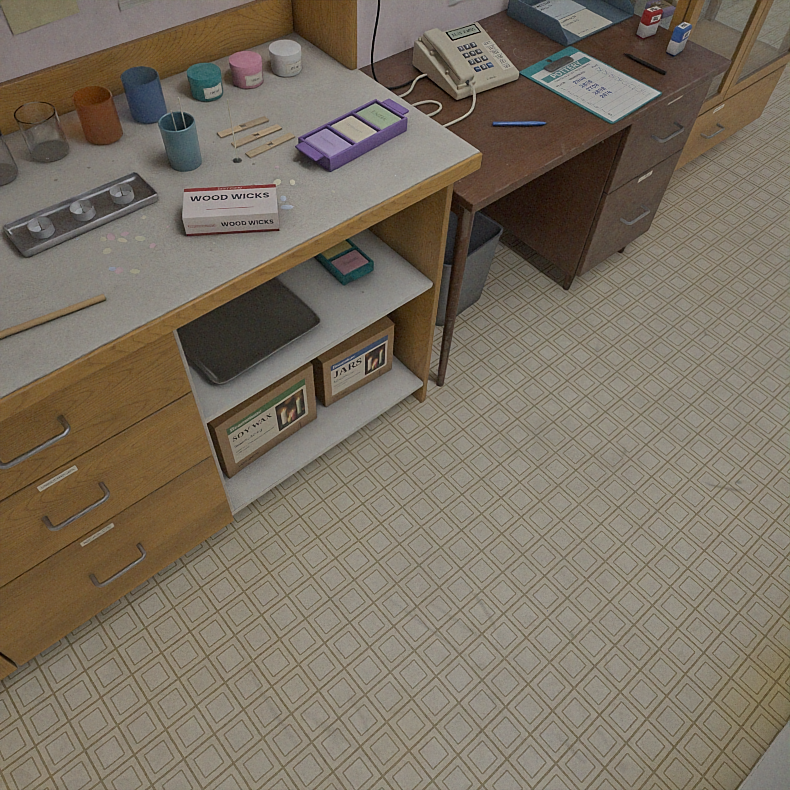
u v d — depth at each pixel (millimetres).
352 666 1652
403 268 1741
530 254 2544
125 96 1449
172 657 1647
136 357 1157
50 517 1271
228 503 1678
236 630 1691
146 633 1678
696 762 1560
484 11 2048
